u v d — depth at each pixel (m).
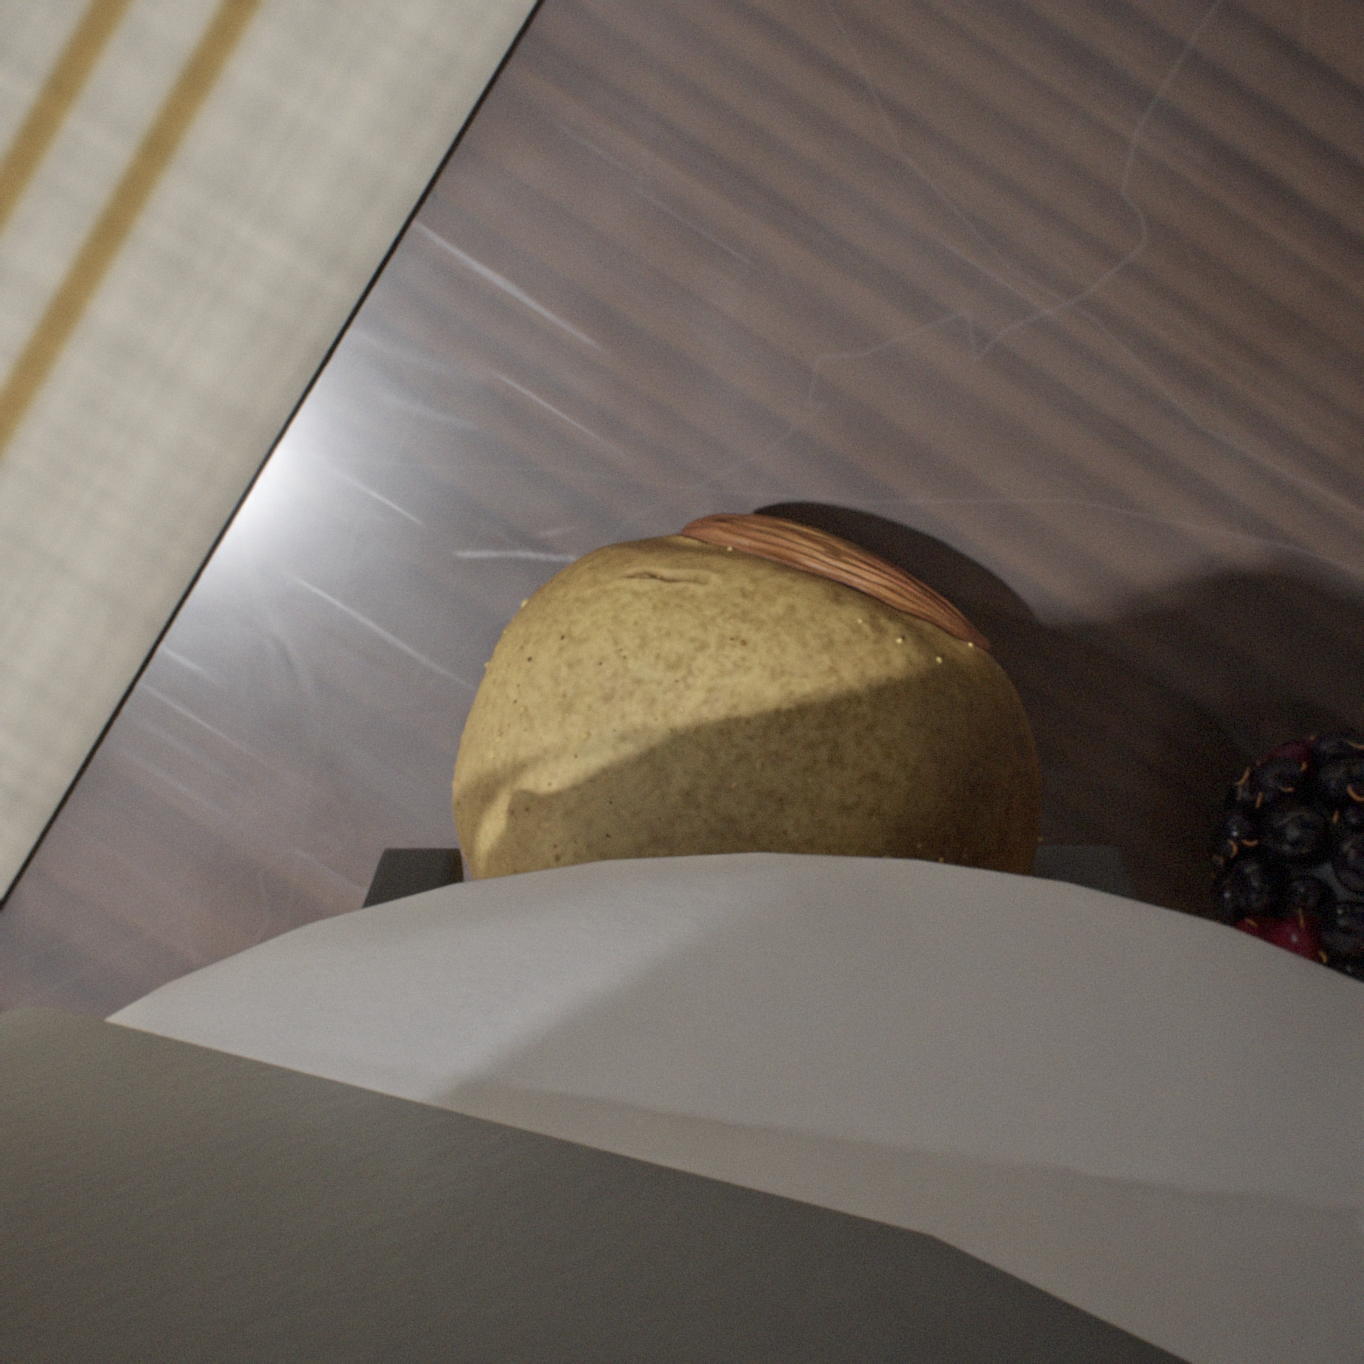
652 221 0.139
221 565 0.143
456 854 0.095
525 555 0.143
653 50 0.137
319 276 0.139
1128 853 0.146
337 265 0.138
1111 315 0.140
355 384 0.141
